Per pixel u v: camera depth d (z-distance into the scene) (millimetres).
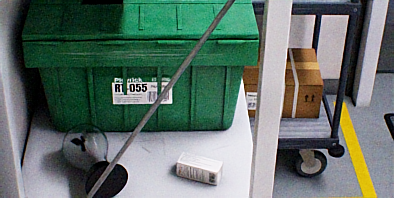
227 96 1365
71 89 1336
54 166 1327
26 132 1406
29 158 1342
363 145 3038
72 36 1256
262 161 1141
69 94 1343
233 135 1418
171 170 1330
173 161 1350
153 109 1074
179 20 1303
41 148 1366
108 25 1284
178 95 1361
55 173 1312
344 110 3228
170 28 1282
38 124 1424
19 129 1336
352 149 3013
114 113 1379
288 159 2950
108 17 1306
